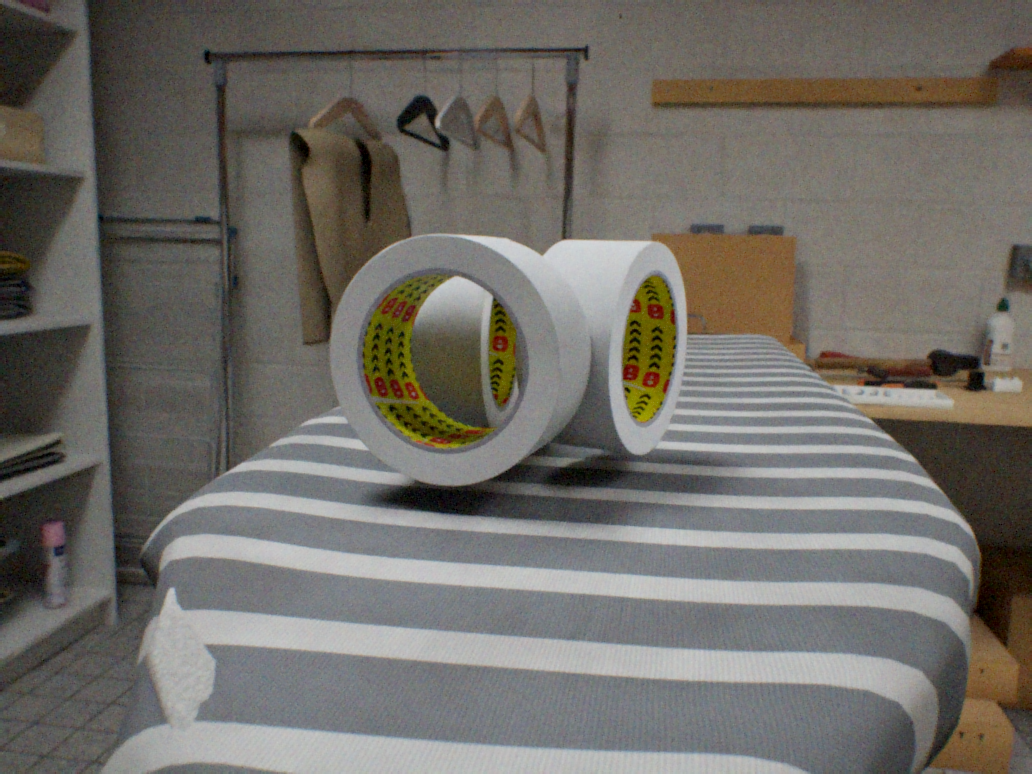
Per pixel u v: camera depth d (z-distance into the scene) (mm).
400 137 2451
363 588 308
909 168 2243
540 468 481
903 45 2203
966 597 326
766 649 264
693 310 2262
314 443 509
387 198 2382
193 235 2598
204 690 237
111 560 2331
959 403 1695
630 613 292
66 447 2301
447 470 391
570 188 2163
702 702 232
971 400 1735
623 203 2376
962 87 2177
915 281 2281
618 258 428
